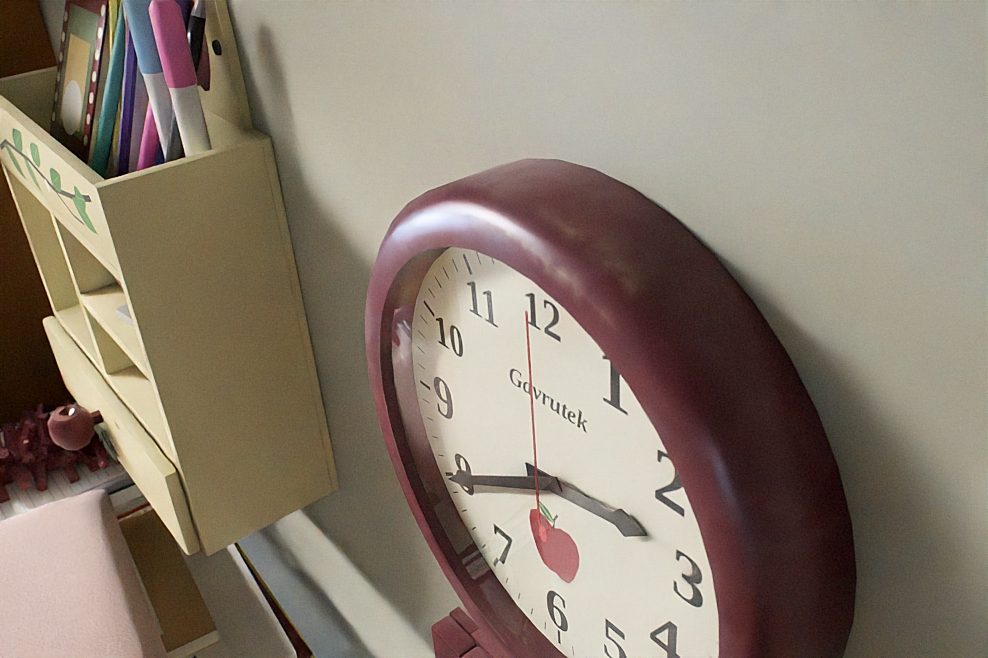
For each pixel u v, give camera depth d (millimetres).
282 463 633
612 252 288
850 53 234
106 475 849
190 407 574
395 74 409
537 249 297
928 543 271
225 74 545
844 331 267
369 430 588
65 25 684
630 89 299
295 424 628
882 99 232
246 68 535
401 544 617
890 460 271
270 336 590
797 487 278
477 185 327
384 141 438
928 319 244
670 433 277
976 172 220
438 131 398
